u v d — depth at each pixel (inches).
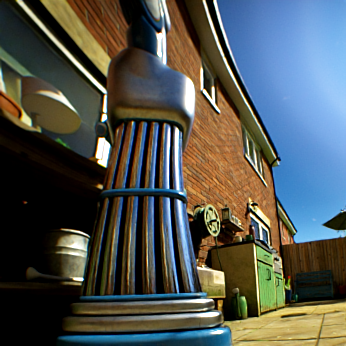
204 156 120.62
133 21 25.41
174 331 22.65
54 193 38.96
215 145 135.95
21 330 36.28
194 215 100.31
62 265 33.39
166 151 27.39
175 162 27.98
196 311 24.31
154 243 25.64
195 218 105.63
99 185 36.07
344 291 237.90
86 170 33.25
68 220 47.96
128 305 21.70
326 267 262.25
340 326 51.08
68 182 36.21
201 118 120.25
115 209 24.08
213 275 77.39
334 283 257.07
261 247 117.76
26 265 36.09
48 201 38.82
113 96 24.56
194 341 22.00
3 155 28.08
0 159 28.81
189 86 28.66
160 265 25.04
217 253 108.09
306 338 41.94
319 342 37.07
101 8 61.39
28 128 24.51
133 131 26.17
